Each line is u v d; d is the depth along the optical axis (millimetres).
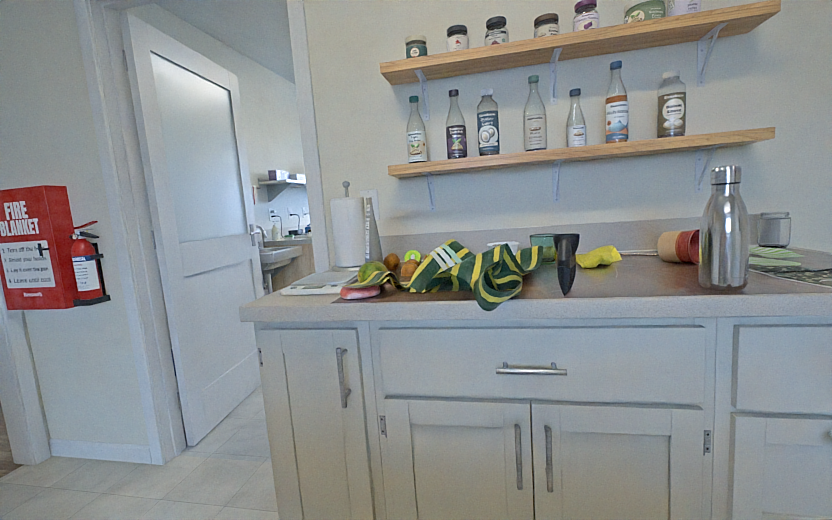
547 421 810
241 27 2742
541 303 754
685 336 732
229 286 2358
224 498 1581
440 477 888
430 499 901
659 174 1244
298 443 955
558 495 827
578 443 811
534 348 794
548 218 1333
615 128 1157
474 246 1378
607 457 802
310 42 1418
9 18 1676
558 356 786
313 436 943
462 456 869
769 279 778
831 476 721
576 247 767
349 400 900
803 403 706
